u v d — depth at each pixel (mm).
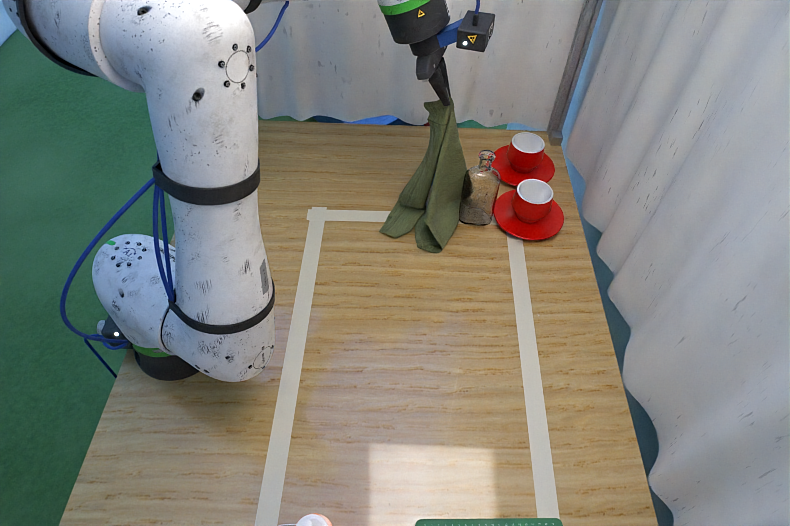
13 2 500
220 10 441
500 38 1199
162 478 805
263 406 883
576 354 959
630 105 976
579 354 960
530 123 1381
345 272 1067
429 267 1080
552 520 777
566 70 1229
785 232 570
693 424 753
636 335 929
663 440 842
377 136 1348
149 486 797
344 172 1258
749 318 627
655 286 897
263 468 818
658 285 888
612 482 816
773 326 592
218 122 487
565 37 1188
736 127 663
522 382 922
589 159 1220
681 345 765
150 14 442
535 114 1355
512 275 1072
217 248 585
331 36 1213
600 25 1148
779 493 561
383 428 864
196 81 456
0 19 2964
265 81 1305
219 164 516
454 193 1115
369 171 1262
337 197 1204
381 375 924
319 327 984
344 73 1276
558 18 1163
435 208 1065
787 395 540
